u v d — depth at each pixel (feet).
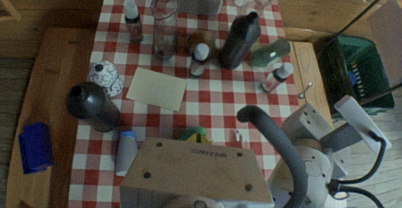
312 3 3.073
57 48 3.081
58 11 3.139
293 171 0.287
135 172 0.542
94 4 3.061
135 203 0.499
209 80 2.199
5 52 4.148
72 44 3.141
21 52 4.204
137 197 0.493
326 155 0.914
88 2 3.013
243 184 0.549
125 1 2.404
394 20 2.405
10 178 2.356
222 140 1.995
